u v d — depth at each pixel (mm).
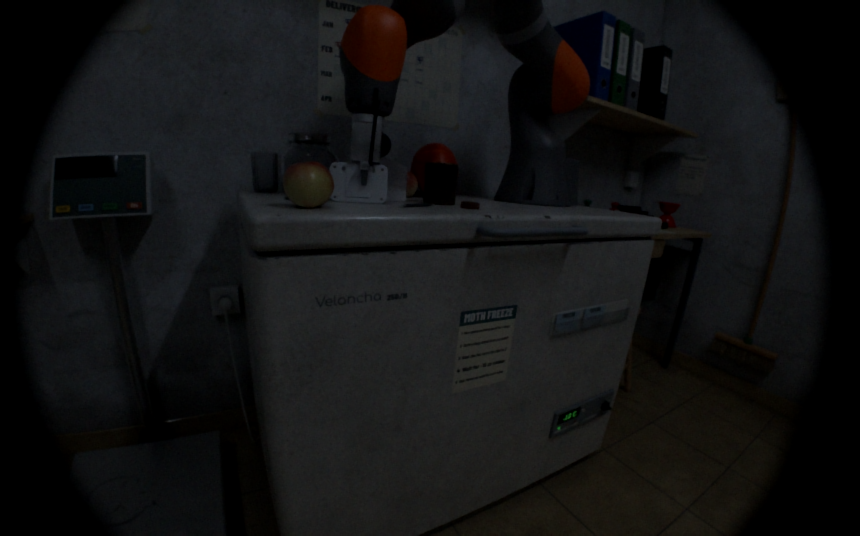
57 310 891
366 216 562
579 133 1645
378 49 639
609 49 1212
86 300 927
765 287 1451
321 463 653
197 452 968
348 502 713
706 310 1745
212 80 936
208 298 1097
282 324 547
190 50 886
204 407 1180
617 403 1535
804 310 1335
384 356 653
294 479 635
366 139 705
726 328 1660
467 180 1426
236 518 896
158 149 922
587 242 843
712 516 933
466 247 685
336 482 683
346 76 676
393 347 657
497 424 867
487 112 1382
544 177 1038
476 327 741
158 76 869
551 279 810
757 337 1531
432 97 1258
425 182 829
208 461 942
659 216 1931
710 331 1732
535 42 873
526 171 1051
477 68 1308
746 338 1532
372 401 668
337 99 1112
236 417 1238
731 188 1586
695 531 889
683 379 1746
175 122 923
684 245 1823
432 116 1279
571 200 1132
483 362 780
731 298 1632
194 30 875
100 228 902
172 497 808
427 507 836
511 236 651
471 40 1264
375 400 671
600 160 1764
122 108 849
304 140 903
